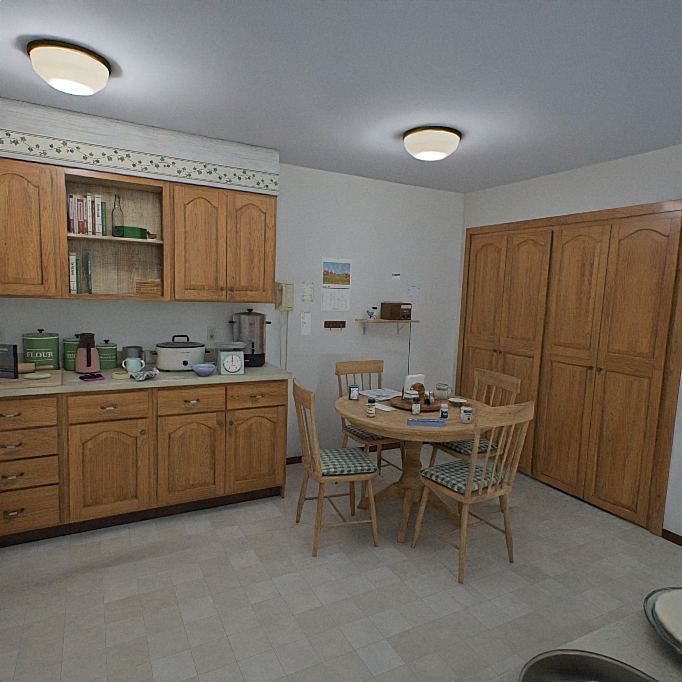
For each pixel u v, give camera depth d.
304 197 3.817
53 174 2.766
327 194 3.908
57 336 3.005
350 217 4.032
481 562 2.694
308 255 3.894
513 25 1.702
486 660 1.987
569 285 3.589
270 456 3.268
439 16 1.661
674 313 2.982
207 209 3.167
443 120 2.647
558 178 3.677
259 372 3.240
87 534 2.836
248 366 3.410
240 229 3.286
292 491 3.514
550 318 3.738
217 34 1.838
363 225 4.100
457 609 2.291
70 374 2.937
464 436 2.735
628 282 3.205
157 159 2.980
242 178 3.238
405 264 4.355
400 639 2.081
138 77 2.258
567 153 3.182
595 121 2.594
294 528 2.982
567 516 3.302
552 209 3.728
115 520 2.936
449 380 4.776
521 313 3.986
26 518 2.629
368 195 4.088
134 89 2.401
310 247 3.894
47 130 2.704
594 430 3.439
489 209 4.302
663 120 2.557
